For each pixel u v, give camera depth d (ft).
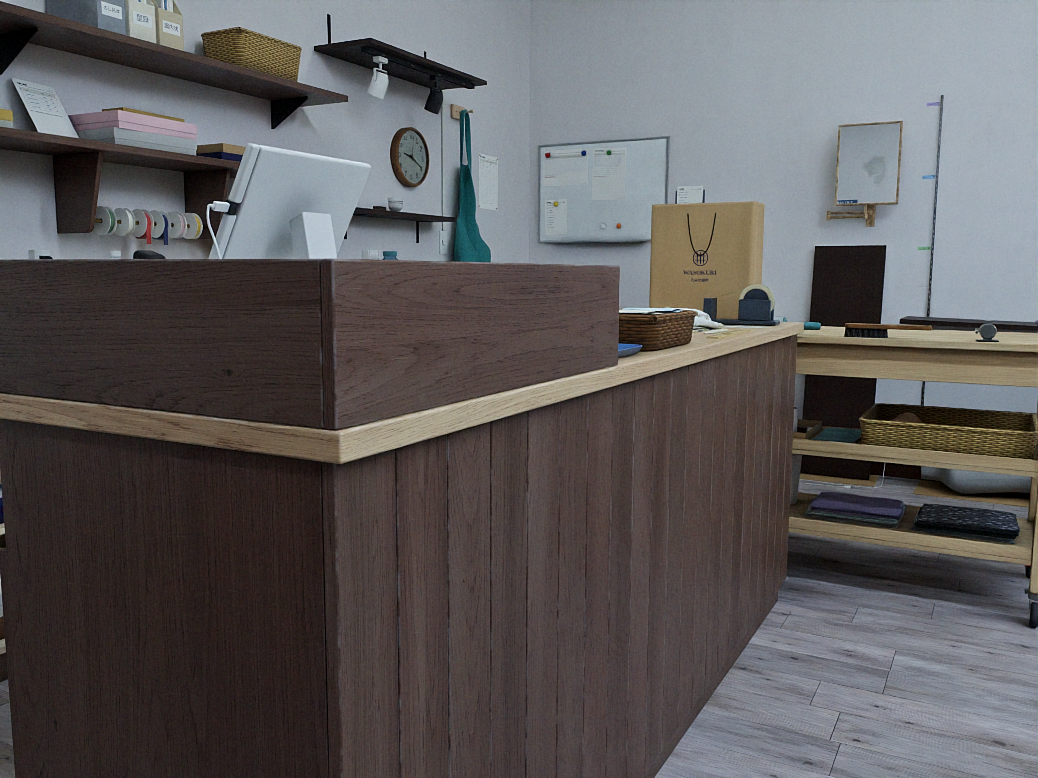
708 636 6.813
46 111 8.704
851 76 14.905
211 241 10.873
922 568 10.524
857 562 10.730
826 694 7.357
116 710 3.457
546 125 17.622
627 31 16.633
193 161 9.502
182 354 3.024
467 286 3.355
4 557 3.708
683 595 6.169
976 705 7.184
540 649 4.203
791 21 15.254
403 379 3.033
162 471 3.177
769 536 8.504
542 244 17.956
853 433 10.576
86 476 3.383
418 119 14.470
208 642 3.164
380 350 2.909
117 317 3.159
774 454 8.458
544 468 4.113
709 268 8.943
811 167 15.366
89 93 9.315
